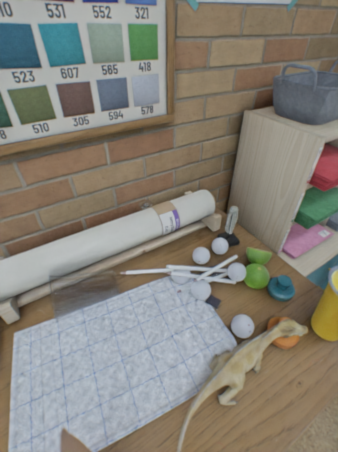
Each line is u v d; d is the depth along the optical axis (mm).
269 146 745
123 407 392
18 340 471
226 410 394
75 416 382
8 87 443
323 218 797
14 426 372
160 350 460
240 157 863
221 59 657
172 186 818
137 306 531
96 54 487
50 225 654
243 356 358
